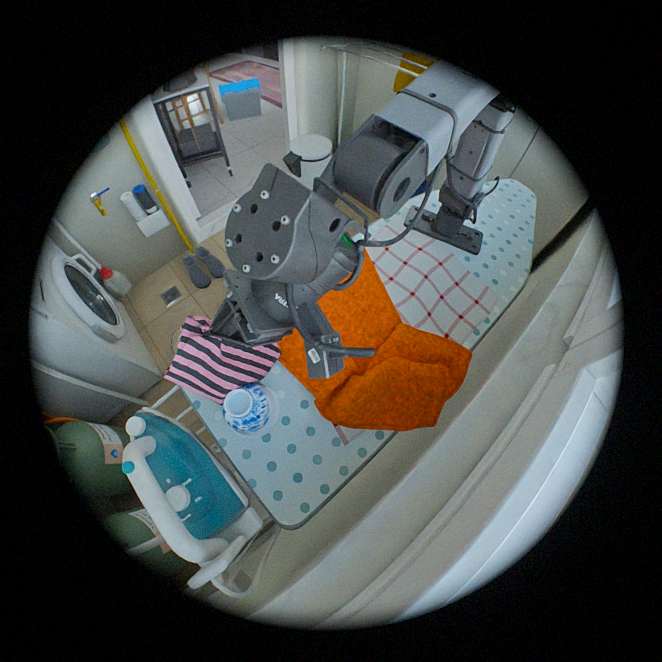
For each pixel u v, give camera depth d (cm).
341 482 38.9
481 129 31.7
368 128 20.3
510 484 20.0
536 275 98.5
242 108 225.2
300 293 24.7
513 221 63.2
